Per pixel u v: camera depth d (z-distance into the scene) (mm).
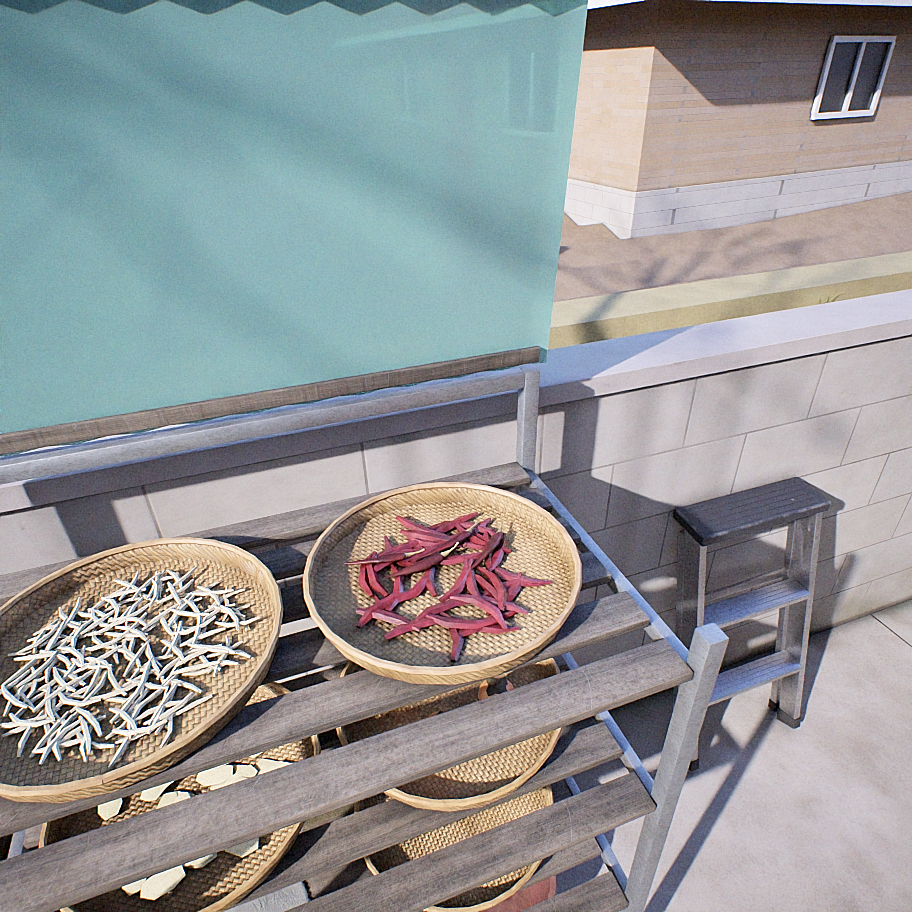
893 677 2074
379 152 826
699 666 783
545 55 828
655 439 1449
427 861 902
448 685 785
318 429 1117
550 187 939
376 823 949
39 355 822
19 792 632
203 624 852
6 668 813
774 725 1932
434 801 933
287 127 771
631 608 887
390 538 1024
